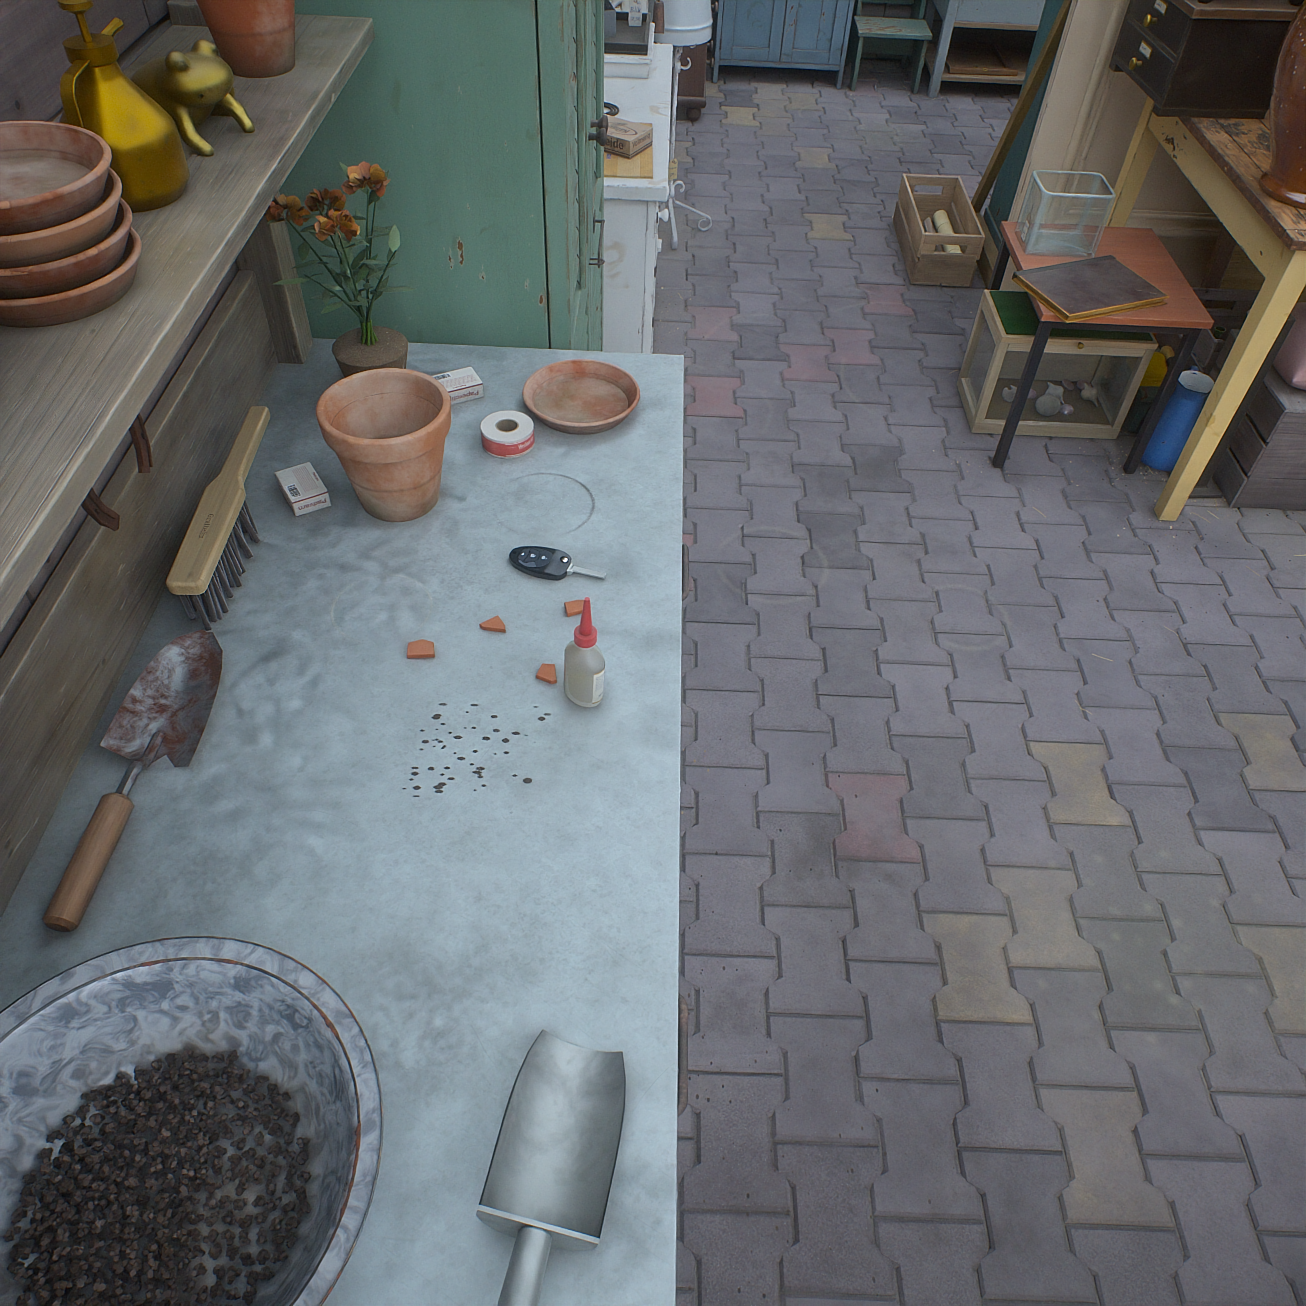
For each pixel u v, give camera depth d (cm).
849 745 209.5
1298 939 183.6
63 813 89.3
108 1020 72.3
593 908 85.0
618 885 86.5
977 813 199.4
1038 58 304.0
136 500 101.2
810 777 203.7
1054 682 223.3
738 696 217.2
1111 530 258.9
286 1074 73.6
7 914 82.8
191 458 112.9
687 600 236.3
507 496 120.7
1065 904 186.6
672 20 304.7
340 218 111.2
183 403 110.4
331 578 110.3
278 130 90.8
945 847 193.9
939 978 176.0
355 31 109.1
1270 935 183.9
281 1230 67.9
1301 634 236.3
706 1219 149.5
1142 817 200.0
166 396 109.4
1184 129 258.3
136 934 82.0
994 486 269.3
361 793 91.8
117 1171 68.4
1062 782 205.1
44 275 64.8
